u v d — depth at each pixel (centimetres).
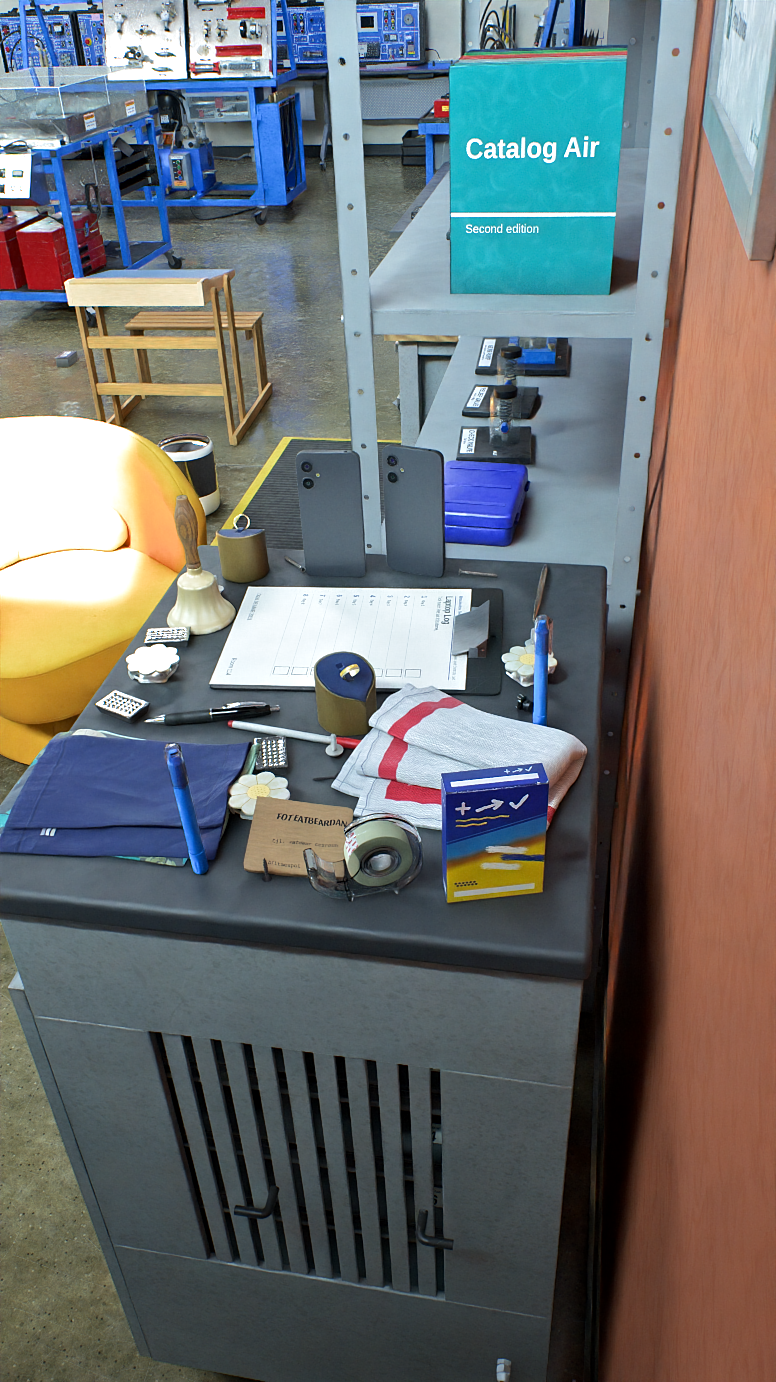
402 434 288.3
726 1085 57.1
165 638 125.9
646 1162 98.3
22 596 271.5
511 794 85.3
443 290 144.0
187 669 122.4
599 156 130.1
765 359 61.9
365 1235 118.4
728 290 83.2
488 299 139.6
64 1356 159.3
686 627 97.2
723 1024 59.6
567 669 119.4
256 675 120.2
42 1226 175.7
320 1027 98.6
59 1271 169.6
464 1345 128.0
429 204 189.8
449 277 149.3
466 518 163.2
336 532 135.1
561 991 89.9
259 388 483.1
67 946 98.6
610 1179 148.4
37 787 104.2
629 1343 102.1
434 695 112.3
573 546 164.2
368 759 103.8
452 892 90.7
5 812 102.3
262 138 754.5
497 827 87.1
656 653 133.2
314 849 96.0
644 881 125.6
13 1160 185.5
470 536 164.8
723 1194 55.5
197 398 492.4
